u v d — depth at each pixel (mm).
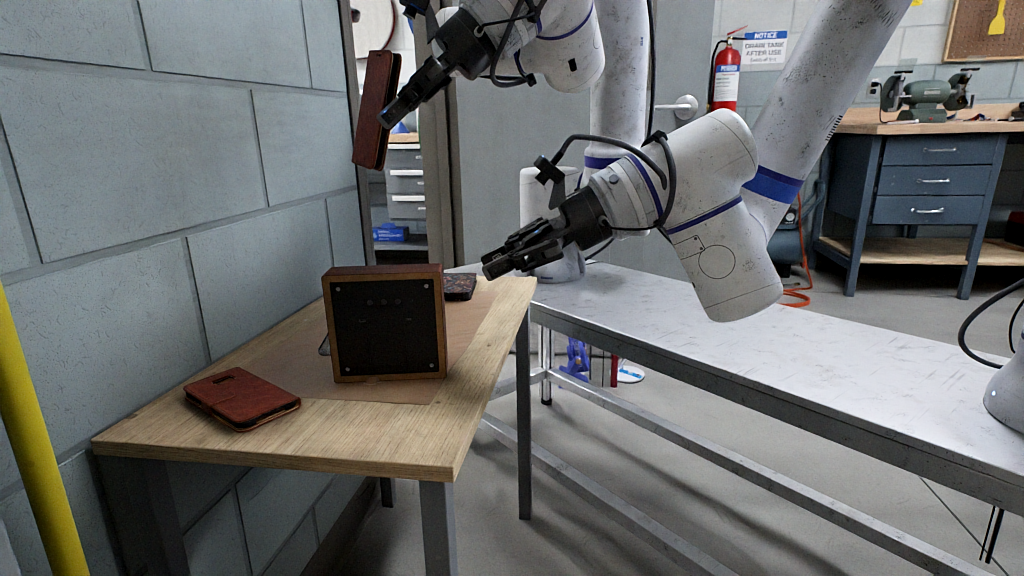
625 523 1195
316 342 886
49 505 538
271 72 959
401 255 4106
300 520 1101
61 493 547
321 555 1179
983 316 2713
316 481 1154
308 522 1127
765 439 1712
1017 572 1209
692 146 669
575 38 766
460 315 997
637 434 1751
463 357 820
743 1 3291
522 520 1383
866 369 913
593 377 2144
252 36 906
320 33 1119
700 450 1446
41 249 579
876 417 768
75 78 610
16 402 505
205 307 816
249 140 905
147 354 715
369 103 732
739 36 3350
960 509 1400
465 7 683
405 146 3202
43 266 583
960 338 789
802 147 736
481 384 734
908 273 3464
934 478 716
